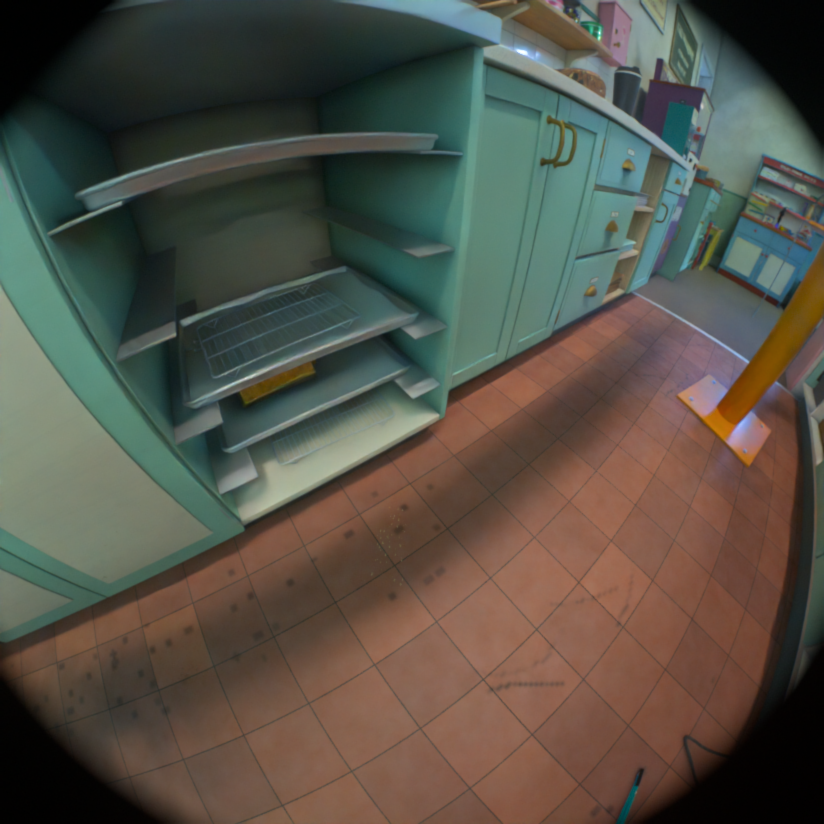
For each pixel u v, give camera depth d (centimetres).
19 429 20.2
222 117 50.9
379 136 31.5
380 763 33.6
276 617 52.8
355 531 67.9
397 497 74.5
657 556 58.5
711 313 164.8
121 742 27.1
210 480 48.7
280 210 75.0
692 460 78.2
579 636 48.6
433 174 44.6
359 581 59.6
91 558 34.6
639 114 135.4
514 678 44.2
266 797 26.7
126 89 22.2
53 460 24.6
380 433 73.7
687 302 173.3
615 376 108.5
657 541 61.3
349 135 29.5
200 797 23.9
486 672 45.6
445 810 26.8
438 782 30.8
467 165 38.7
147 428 32.1
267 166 65.2
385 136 31.8
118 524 35.5
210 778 27.2
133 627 45.6
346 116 54.3
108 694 33.4
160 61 18.7
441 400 74.5
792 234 166.8
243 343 56.0
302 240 84.5
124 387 28.7
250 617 52.2
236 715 37.4
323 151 29.8
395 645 50.1
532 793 27.5
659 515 66.4
